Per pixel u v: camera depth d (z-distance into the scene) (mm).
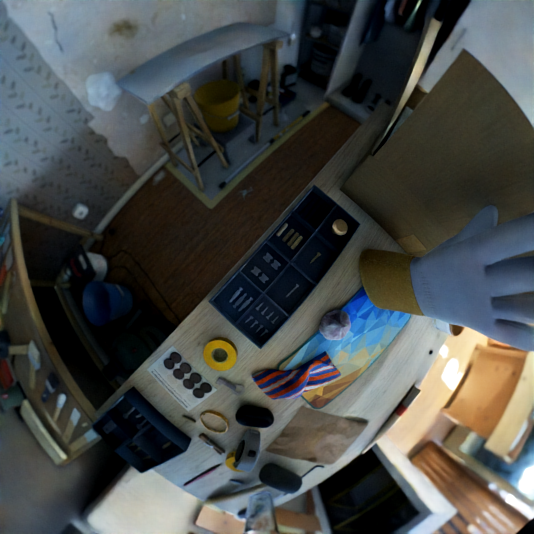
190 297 1007
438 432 571
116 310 801
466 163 113
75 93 441
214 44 571
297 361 277
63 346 630
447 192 162
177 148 1247
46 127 417
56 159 552
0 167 292
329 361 272
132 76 531
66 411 200
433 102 102
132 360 613
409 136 157
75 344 724
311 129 1318
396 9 492
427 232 244
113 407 228
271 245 314
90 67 413
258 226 1113
